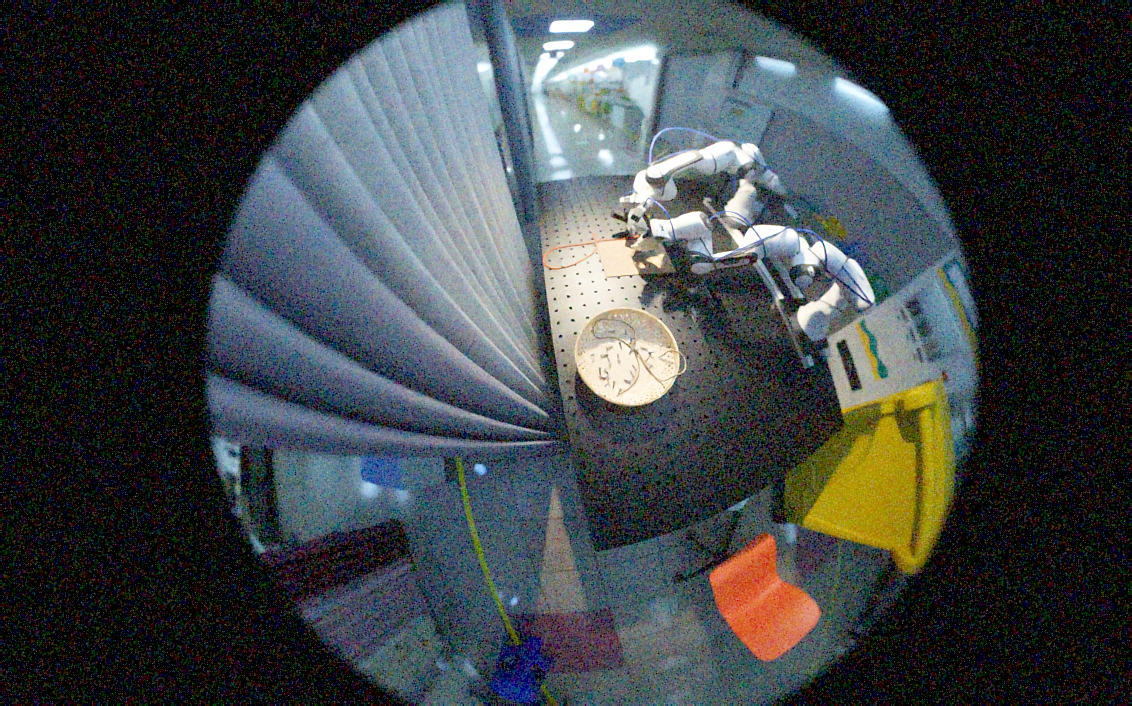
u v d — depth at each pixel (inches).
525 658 21.46
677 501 21.51
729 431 24.18
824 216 49.80
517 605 35.62
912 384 17.84
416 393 8.39
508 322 28.82
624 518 21.02
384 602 17.78
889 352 26.41
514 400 22.67
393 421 7.35
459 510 46.10
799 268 17.89
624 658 26.74
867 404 26.14
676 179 46.24
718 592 23.63
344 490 41.87
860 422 21.81
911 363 18.22
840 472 24.35
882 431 15.83
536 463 51.99
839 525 19.22
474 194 16.96
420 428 9.54
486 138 17.06
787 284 32.99
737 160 19.92
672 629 31.26
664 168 21.81
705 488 21.87
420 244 9.15
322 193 2.30
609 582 39.87
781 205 61.90
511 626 31.79
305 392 2.87
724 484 21.86
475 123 13.25
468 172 15.80
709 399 25.67
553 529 45.85
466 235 16.24
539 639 30.09
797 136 37.66
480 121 14.35
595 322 27.04
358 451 4.89
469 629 28.95
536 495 49.06
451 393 12.59
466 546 42.11
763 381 26.36
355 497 41.90
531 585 38.92
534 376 37.67
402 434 7.24
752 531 42.57
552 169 105.86
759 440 23.60
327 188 2.35
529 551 43.19
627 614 35.06
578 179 44.15
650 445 23.95
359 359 5.77
